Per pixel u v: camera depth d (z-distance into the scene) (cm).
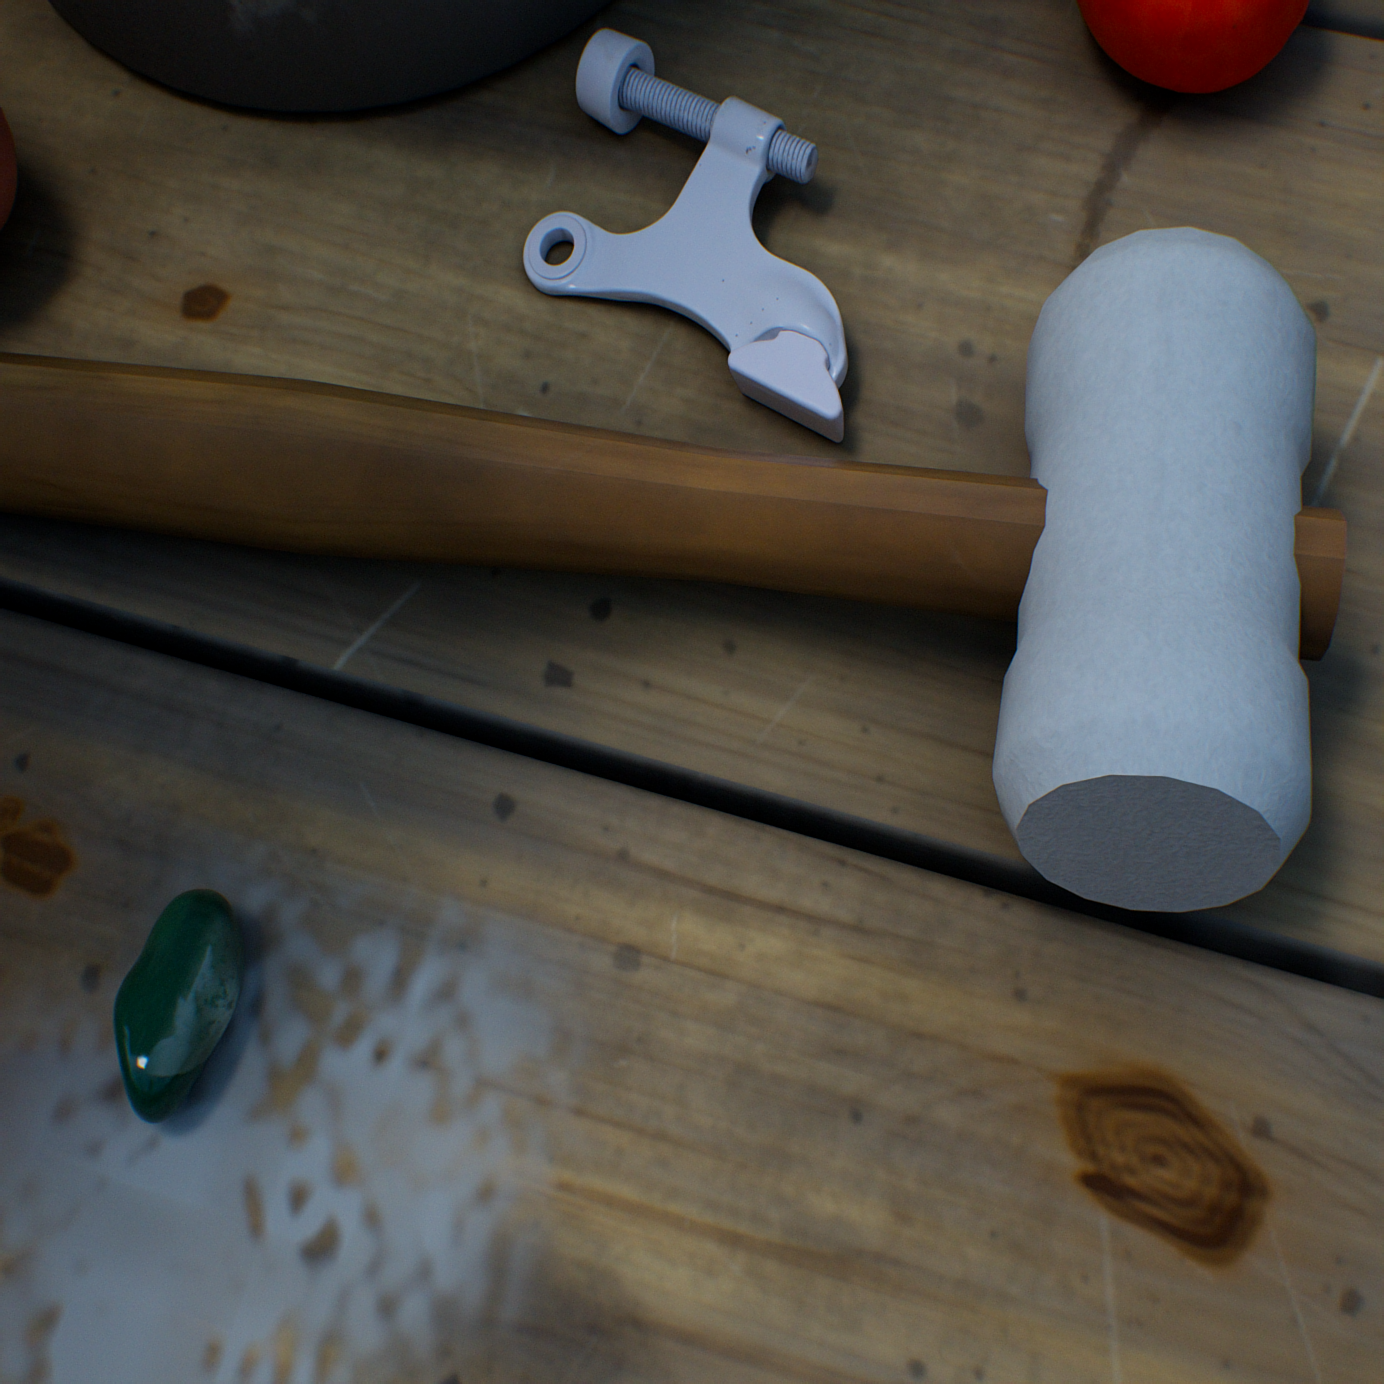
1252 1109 34.4
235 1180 34.8
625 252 42.3
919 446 40.6
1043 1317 33.1
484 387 41.9
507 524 36.7
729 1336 33.3
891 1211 34.0
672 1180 34.4
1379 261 41.9
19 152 45.5
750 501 35.7
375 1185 34.6
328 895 37.1
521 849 37.3
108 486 38.0
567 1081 35.3
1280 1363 32.6
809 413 39.8
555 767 38.1
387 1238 34.2
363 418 36.9
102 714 39.1
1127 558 32.9
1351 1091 34.4
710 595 39.4
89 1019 36.3
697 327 42.2
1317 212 42.6
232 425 37.0
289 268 43.6
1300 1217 33.5
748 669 38.6
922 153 43.9
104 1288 34.1
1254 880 33.7
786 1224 34.0
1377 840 36.4
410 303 42.9
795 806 37.6
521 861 37.2
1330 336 41.2
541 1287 33.8
